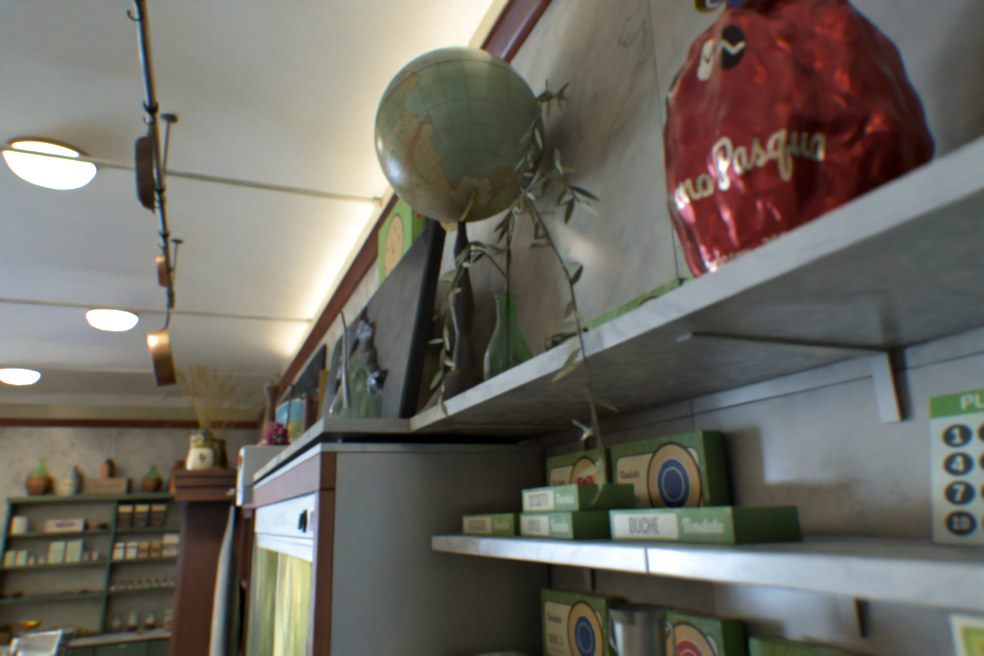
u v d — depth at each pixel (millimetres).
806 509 756
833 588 439
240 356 5830
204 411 3730
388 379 1562
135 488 7369
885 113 521
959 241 400
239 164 2769
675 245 1005
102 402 7454
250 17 1974
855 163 515
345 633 1114
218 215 3236
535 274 1434
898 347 671
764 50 550
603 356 666
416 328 1453
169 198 3070
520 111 1262
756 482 826
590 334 659
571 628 1103
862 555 443
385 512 1186
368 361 1745
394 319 1670
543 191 808
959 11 643
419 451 1233
